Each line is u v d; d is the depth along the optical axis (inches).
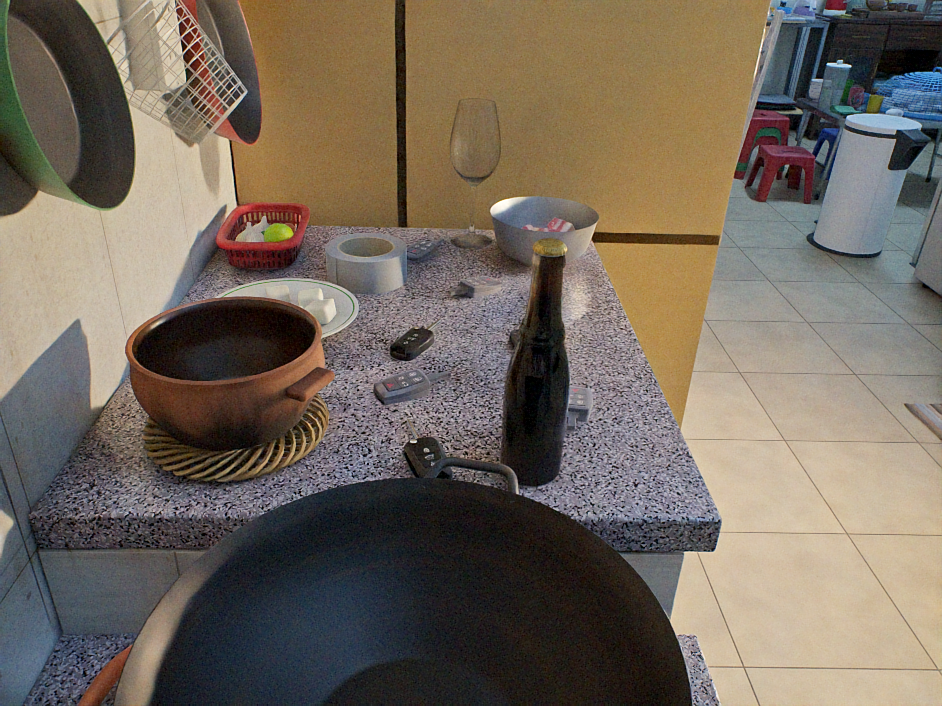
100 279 31.96
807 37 225.65
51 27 26.25
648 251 55.79
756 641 64.33
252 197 53.08
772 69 229.69
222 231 45.21
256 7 47.30
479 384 34.96
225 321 32.14
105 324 32.49
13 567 25.90
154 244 37.85
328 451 30.14
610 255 55.86
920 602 68.89
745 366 105.35
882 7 211.48
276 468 28.51
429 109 50.50
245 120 45.91
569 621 21.50
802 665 62.42
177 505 27.10
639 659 19.40
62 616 28.85
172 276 40.43
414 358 36.86
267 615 21.40
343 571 22.90
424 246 48.10
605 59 49.27
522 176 52.84
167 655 18.71
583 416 32.40
